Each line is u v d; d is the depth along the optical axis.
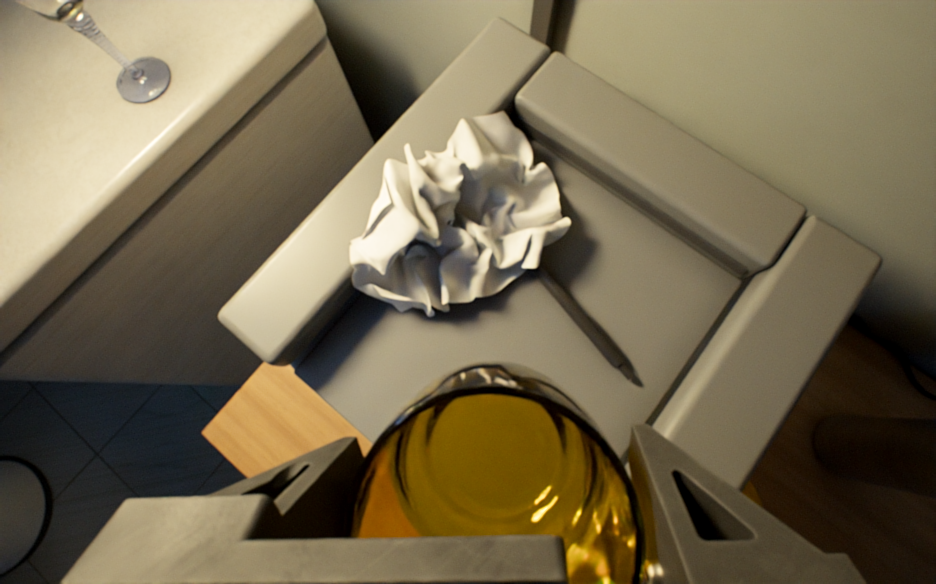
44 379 0.578
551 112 0.343
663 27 0.387
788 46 0.333
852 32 0.299
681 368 0.329
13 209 0.485
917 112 0.312
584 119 0.341
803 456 0.496
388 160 0.318
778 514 0.483
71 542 1.196
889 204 0.381
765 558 0.087
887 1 0.275
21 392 1.296
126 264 0.565
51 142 0.505
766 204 0.320
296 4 0.543
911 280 0.429
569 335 0.337
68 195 0.488
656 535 0.106
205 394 1.281
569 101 0.345
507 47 0.359
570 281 0.348
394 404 0.329
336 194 0.331
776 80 0.359
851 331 0.528
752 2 0.325
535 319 0.341
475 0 0.514
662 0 0.368
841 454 0.458
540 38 0.469
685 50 0.391
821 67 0.329
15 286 0.471
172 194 0.562
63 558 1.187
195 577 0.072
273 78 0.569
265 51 0.537
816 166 0.398
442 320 0.343
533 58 0.356
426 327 0.342
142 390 1.289
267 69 0.554
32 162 0.499
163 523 0.082
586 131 0.339
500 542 0.071
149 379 0.749
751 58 0.358
